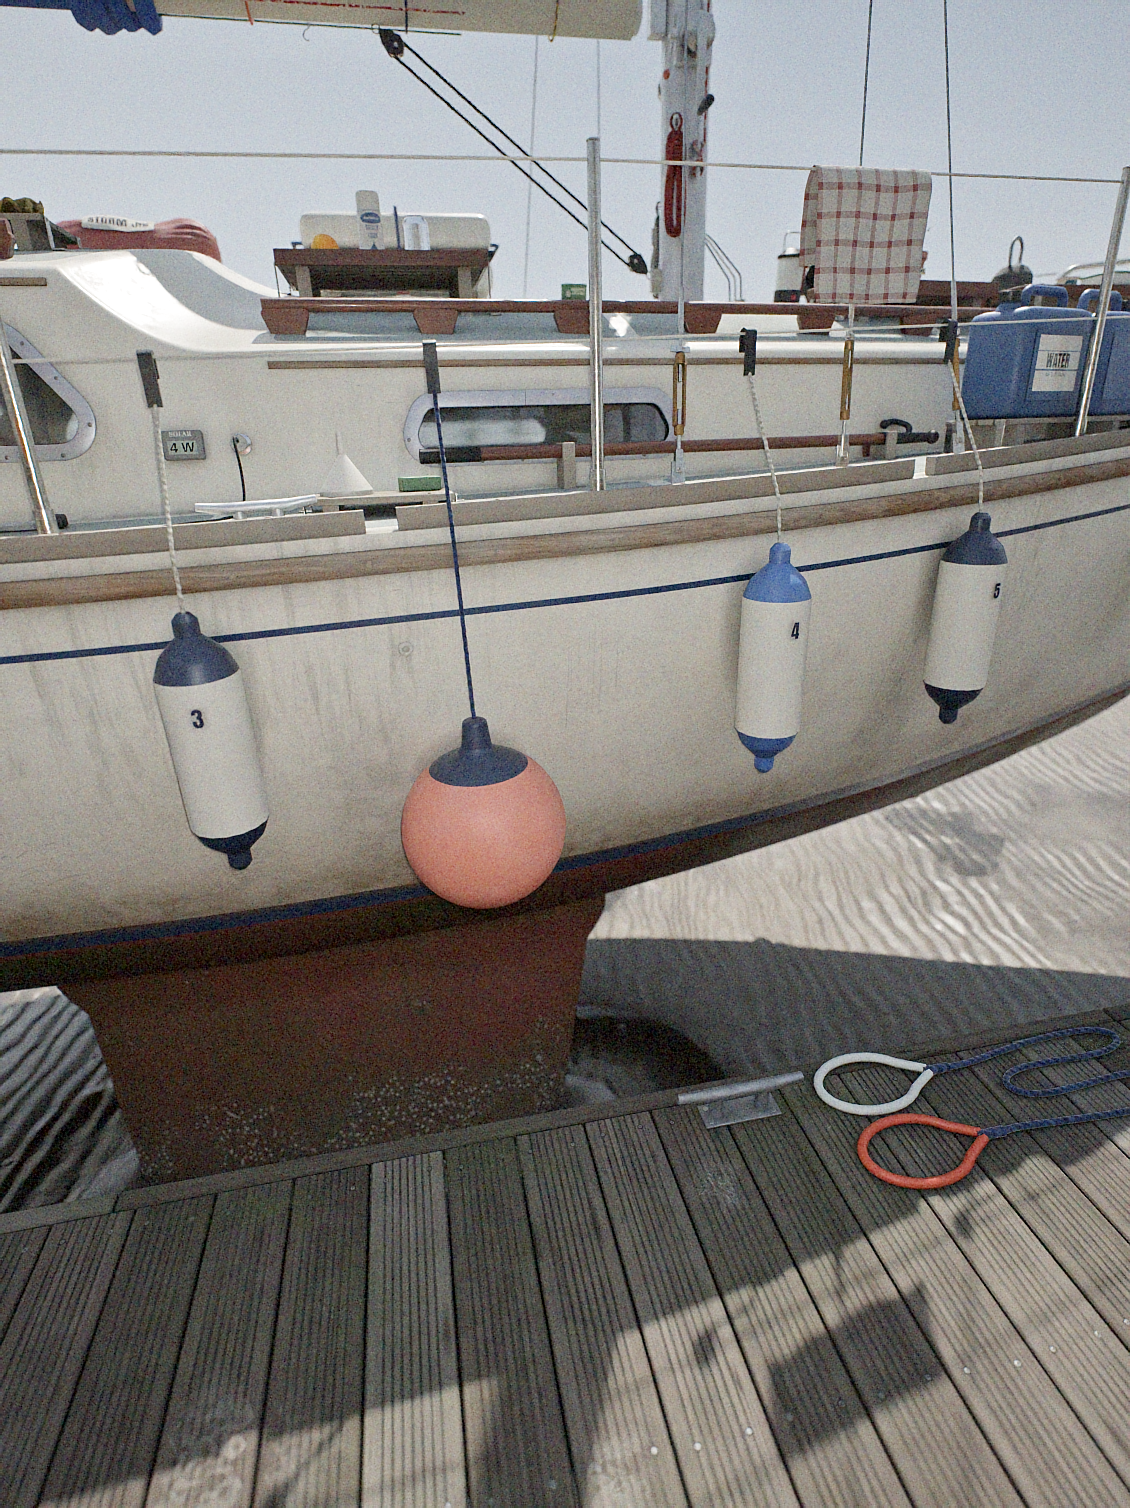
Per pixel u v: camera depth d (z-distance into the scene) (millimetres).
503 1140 1648
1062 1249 1396
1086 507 2108
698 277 2694
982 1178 1532
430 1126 2700
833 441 2077
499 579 1561
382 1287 1370
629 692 1763
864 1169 1558
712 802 2164
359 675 1568
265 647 1496
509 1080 2769
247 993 2596
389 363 1820
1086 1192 1499
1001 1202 1484
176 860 1719
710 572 1688
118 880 1728
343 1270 1400
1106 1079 1737
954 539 1918
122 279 1780
